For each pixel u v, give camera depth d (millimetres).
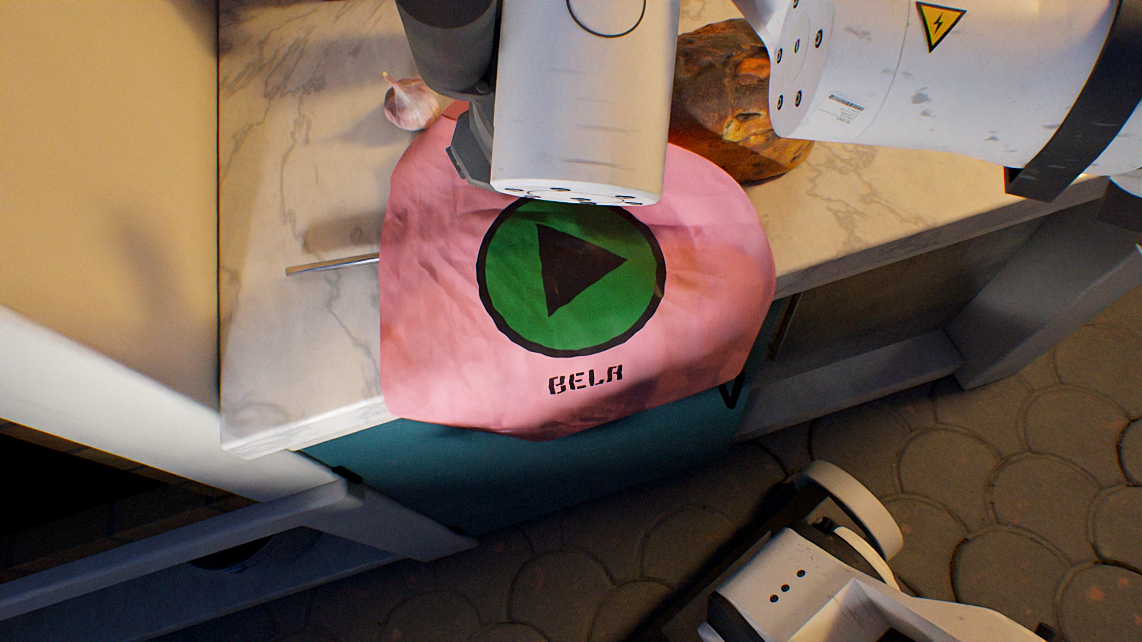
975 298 1156
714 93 478
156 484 691
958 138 225
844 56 204
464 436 718
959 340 1243
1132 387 1248
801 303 921
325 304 547
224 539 723
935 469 1224
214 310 559
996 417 1254
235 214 609
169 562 740
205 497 691
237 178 631
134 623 1236
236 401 514
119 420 474
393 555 1233
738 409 940
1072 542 1138
